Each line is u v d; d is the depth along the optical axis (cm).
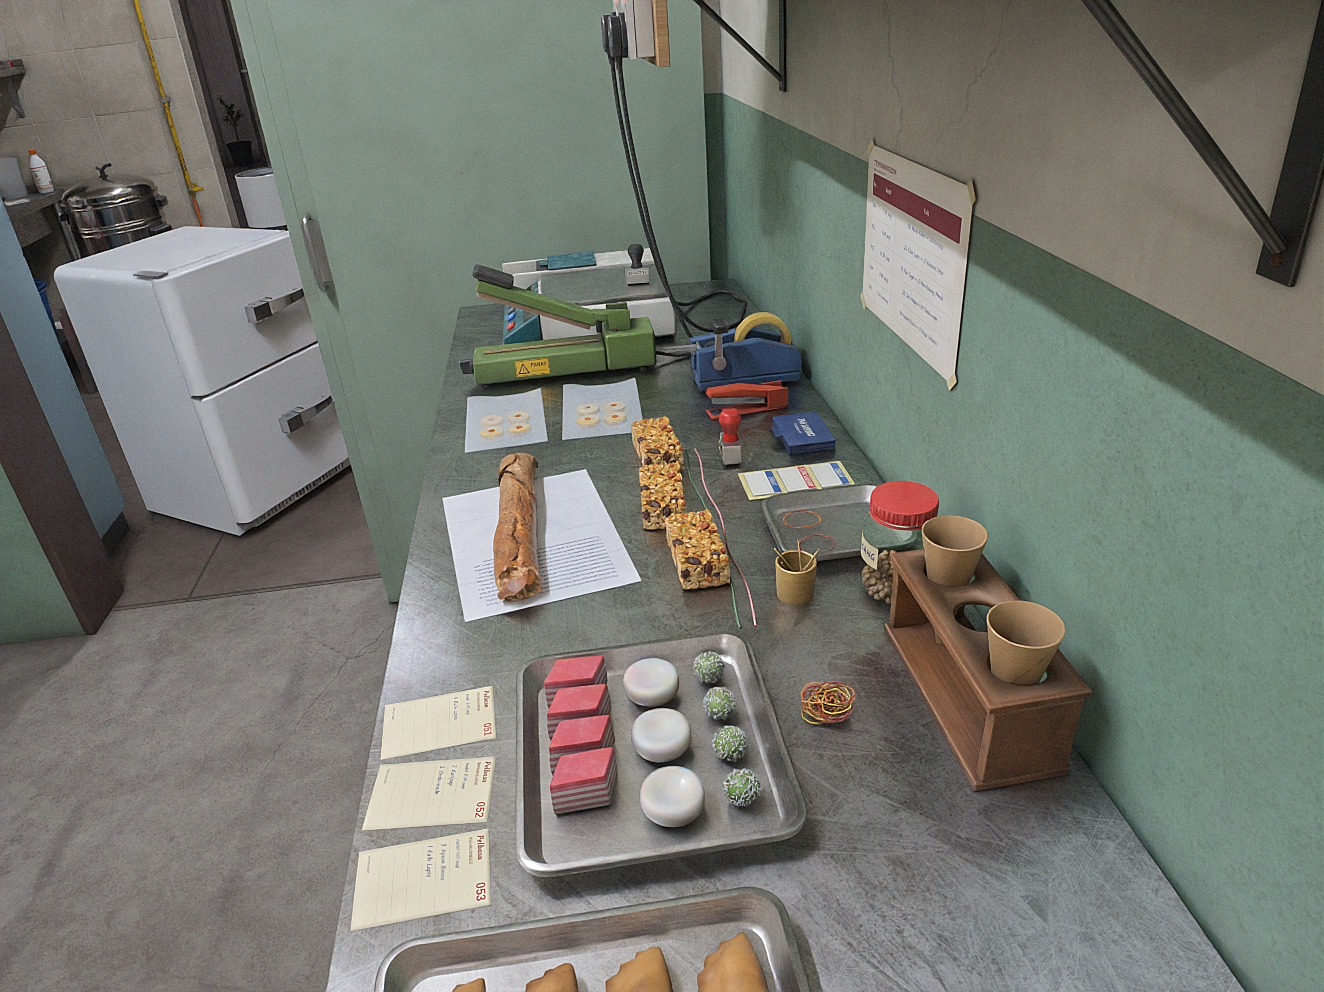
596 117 187.9
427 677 91.1
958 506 97.3
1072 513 74.0
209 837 177.9
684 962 62.4
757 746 80.0
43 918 162.2
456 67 179.1
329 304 200.1
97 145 408.7
